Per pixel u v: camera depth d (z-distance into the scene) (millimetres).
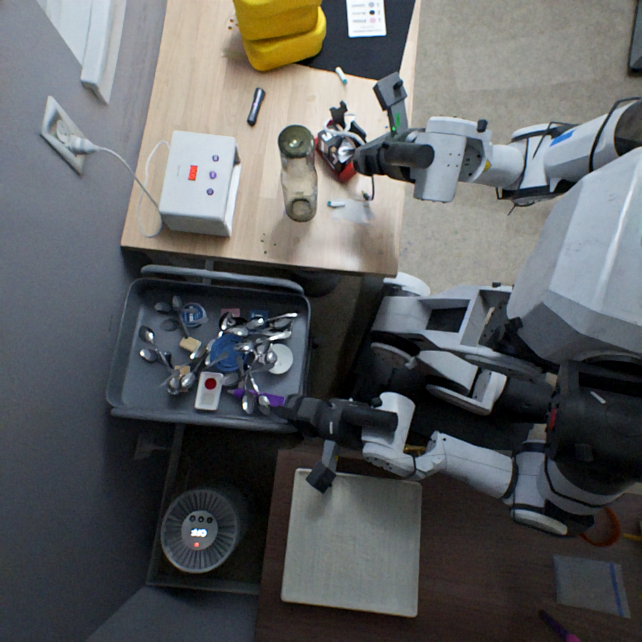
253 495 1609
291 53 1105
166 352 1089
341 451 1377
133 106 1067
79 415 968
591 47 2079
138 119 1097
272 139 1107
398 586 830
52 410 871
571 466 553
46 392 847
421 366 1369
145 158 1091
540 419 1392
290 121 1119
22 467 809
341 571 834
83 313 939
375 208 1070
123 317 1035
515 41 2088
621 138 650
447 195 722
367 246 1048
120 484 1210
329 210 1067
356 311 1460
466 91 2031
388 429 742
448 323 1067
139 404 1063
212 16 1182
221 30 1174
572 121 2001
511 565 844
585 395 508
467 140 750
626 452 478
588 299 524
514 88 2036
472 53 2074
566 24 2104
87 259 933
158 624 1236
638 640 827
